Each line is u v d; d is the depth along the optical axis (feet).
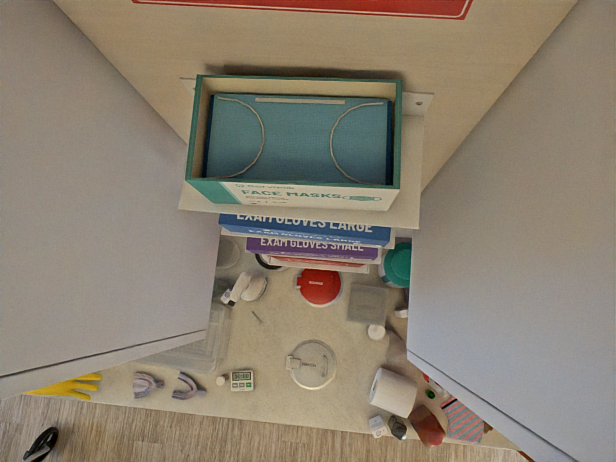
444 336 1.884
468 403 1.511
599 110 0.860
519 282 1.166
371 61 1.307
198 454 7.212
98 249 1.476
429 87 1.428
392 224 1.549
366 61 1.309
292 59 1.337
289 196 1.419
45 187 1.187
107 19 1.220
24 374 1.172
